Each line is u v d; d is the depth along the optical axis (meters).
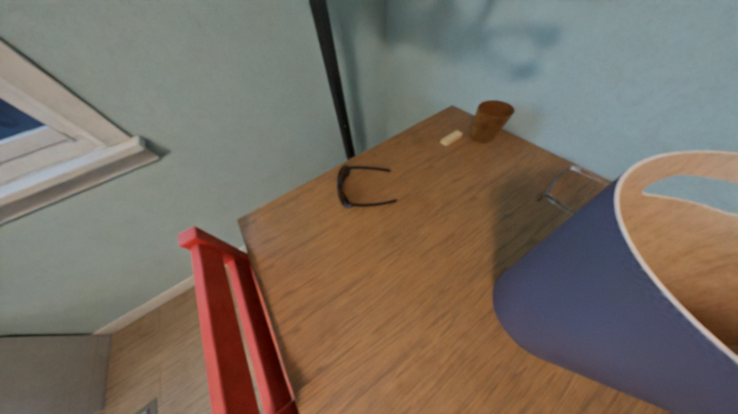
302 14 0.648
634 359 0.142
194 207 0.879
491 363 0.312
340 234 0.469
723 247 0.201
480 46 0.582
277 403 0.313
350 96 0.954
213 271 0.360
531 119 0.574
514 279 0.286
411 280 0.394
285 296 0.399
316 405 0.302
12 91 0.455
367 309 0.372
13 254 0.634
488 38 0.555
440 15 0.627
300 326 0.366
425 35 0.705
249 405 0.264
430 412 0.287
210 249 0.391
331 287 0.401
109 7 0.446
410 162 0.586
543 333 0.233
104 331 1.038
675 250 0.229
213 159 0.791
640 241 0.247
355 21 0.750
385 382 0.310
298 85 0.787
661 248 0.237
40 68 0.447
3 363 0.738
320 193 0.549
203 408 0.869
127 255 0.850
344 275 0.412
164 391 0.915
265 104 0.765
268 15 0.604
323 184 0.568
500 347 0.322
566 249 0.188
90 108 0.518
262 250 0.464
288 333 0.361
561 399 0.283
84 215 0.673
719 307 0.209
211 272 0.353
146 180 0.708
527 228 0.434
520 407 0.282
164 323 1.087
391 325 0.354
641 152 0.435
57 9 0.413
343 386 0.312
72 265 0.753
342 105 0.733
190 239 0.357
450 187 0.519
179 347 1.013
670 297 0.112
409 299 0.375
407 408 0.292
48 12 0.410
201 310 0.298
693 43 0.326
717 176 0.178
